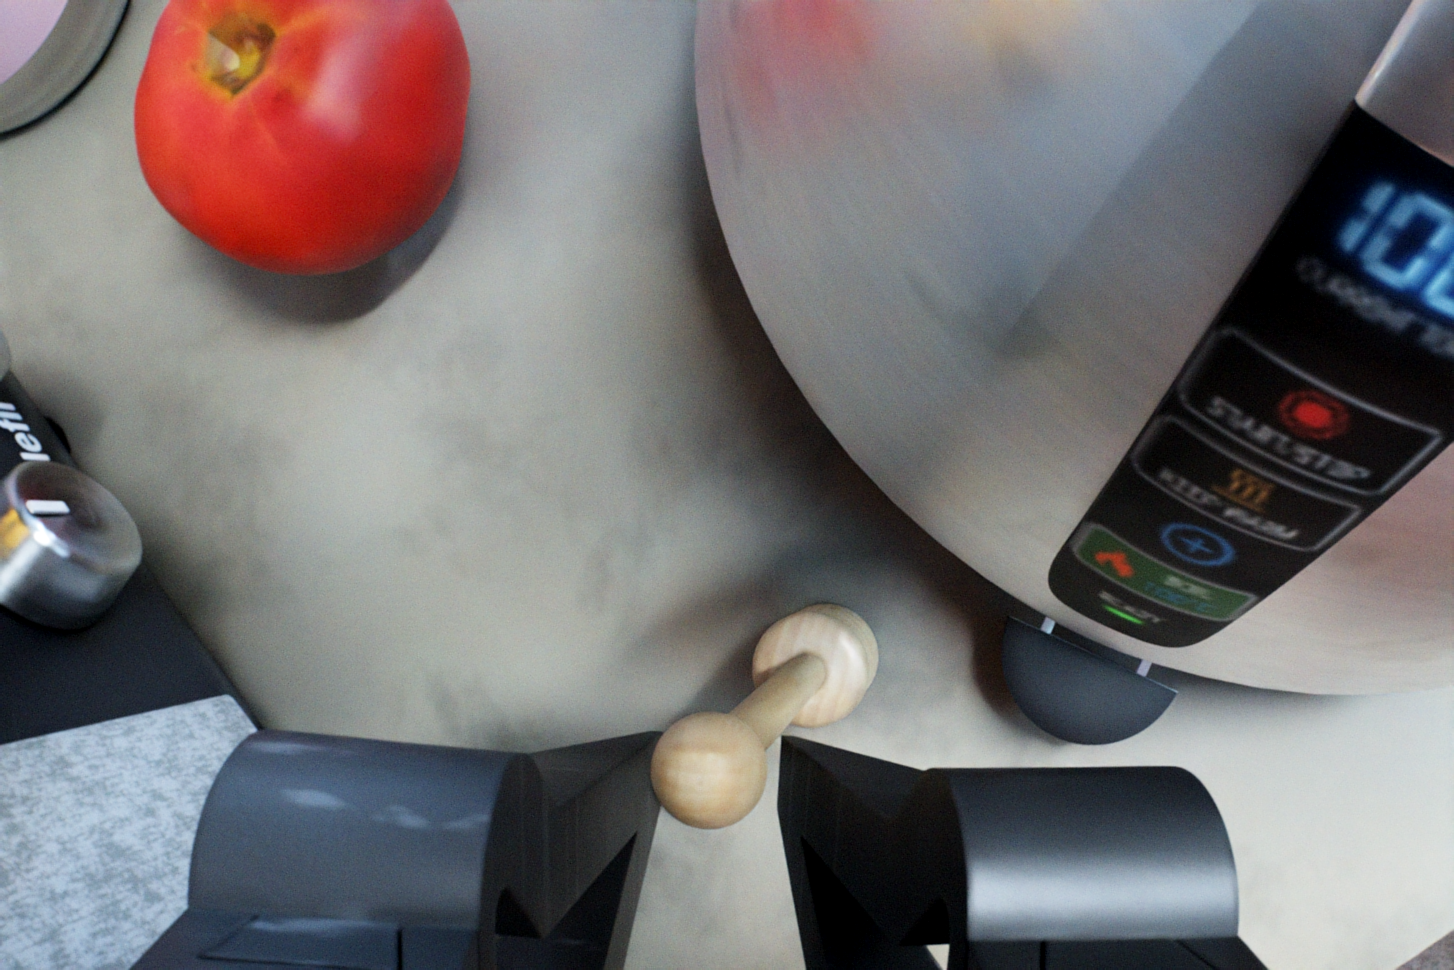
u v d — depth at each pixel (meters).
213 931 0.061
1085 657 0.203
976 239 0.117
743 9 0.141
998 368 0.131
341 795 0.068
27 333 0.225
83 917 0.134
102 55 0.221
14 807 0.136
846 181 0.130
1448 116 0.074
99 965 0.131
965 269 0.122
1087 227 0.104
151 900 0.147
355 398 0.223
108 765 0.157
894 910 0.089
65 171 0.223
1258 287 0.096
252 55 0.169
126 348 0.224
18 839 0.133
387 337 0.222
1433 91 0.073
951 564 0.220
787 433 0.220
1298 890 0.221
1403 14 0.071
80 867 0.139
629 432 0.221
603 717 0.224
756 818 0.224
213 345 0.223
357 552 0.225
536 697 0.225
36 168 0.223
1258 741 0.220
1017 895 0.073
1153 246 0.101
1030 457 0.142
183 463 0.225
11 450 0.186
